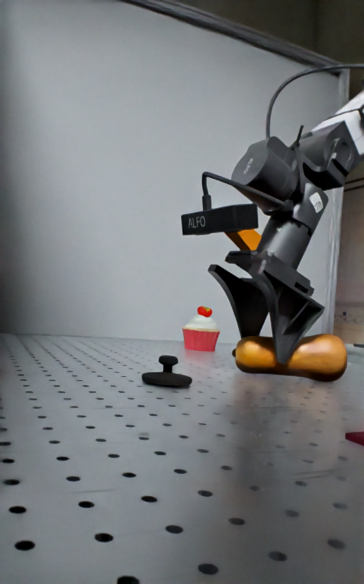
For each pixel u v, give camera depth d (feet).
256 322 1.938
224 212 1.535
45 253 2.805
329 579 0.425
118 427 0.902
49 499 0.556
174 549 0.464
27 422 0.883
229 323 3.328
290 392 1.486
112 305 2.978
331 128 1.803
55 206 2.824
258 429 0.977
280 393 1.443
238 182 1.700
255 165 1.658
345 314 7.193
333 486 0.675
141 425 0.930
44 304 2.809
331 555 0.470
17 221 2.738
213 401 1.230
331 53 7.966
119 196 2.983
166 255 3.122
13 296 2.737
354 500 0.625
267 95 3.420
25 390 1.172
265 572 0.431
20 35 2.716
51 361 1.720
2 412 0.939
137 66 3.014
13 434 0.800
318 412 1.202
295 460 0.787
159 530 0.502
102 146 2.933
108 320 2.969
